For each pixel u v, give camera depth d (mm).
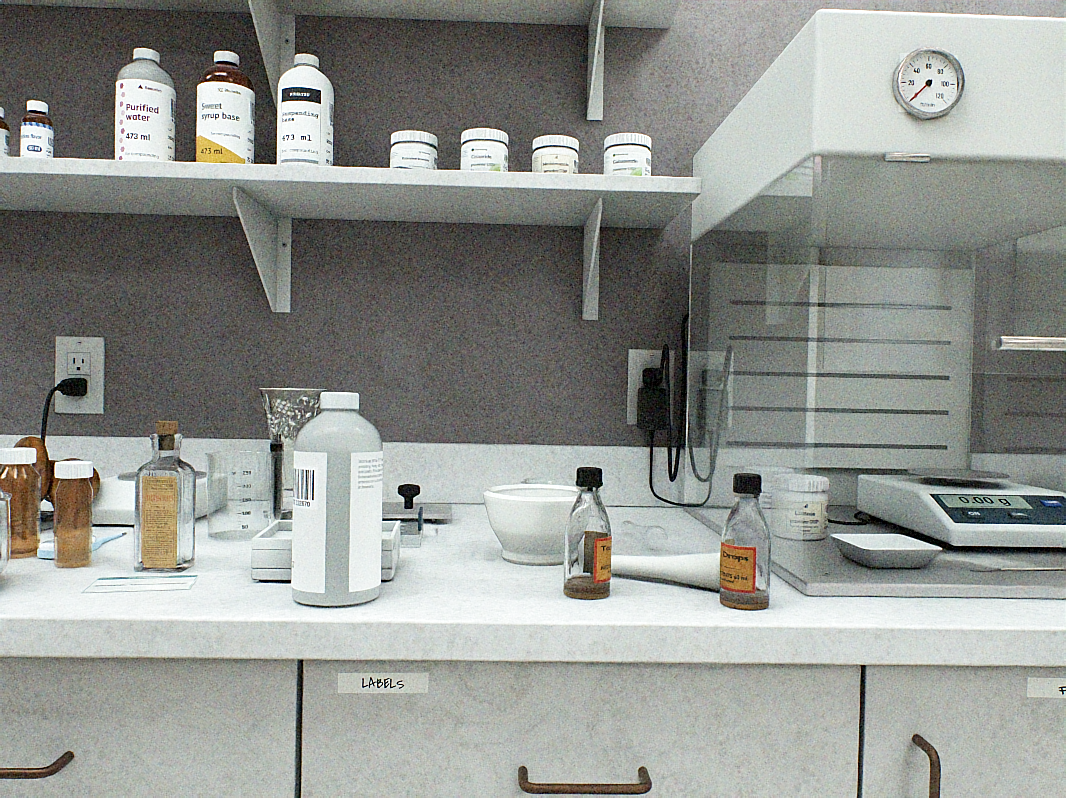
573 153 1124
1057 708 689
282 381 1267
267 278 1209
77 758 661
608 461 1269
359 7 1225
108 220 1254
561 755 675
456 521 1106
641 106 1279
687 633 654
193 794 665
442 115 1269
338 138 1264
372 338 1271
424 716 670
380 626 646
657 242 1284
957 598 751
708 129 1284
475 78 1270
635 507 1267
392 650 646
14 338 1252
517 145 1274
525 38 1271
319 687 667
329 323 1268
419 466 1259
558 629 651
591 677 674
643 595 737
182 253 1259
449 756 671
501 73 1271
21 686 658
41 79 1247
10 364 1252
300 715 682
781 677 680
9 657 658
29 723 659
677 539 1010
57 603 672
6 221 1249
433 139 1123
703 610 692
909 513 988
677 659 654
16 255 1250
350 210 1193
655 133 1281
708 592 753
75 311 1254
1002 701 687
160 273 1258
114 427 1260
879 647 660
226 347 1263
